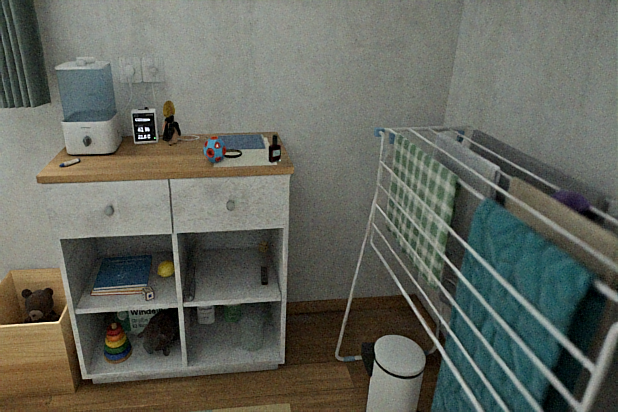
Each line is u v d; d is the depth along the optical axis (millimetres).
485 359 865
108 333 1648
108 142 1443
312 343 1887
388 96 1718
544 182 973
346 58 1645
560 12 1168
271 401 1616
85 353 1616
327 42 1616
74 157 1443
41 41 1516
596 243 764
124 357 1679
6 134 1623
